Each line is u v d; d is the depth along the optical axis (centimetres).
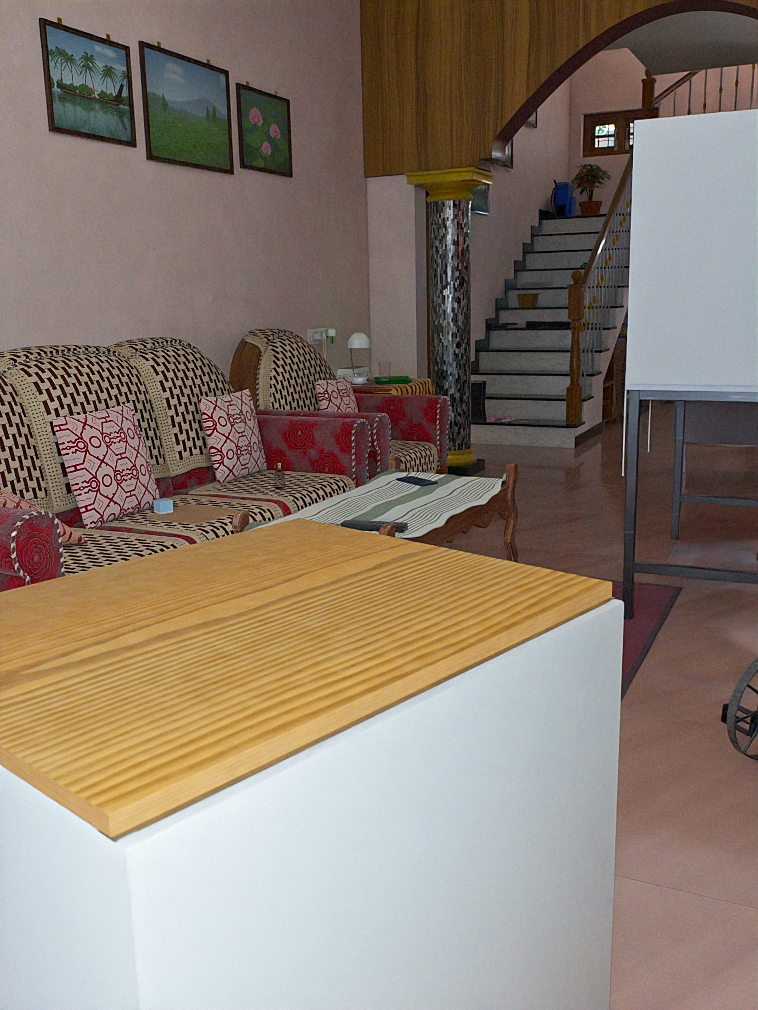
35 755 82.2
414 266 608.4
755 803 220.4
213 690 95.0
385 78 587.4
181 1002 77.9
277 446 420.1
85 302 391.5
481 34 557.4
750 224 298.9
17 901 87.6
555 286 889.0
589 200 1010.5
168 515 335.5
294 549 146.8
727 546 438.6
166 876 75.0
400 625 112.3
